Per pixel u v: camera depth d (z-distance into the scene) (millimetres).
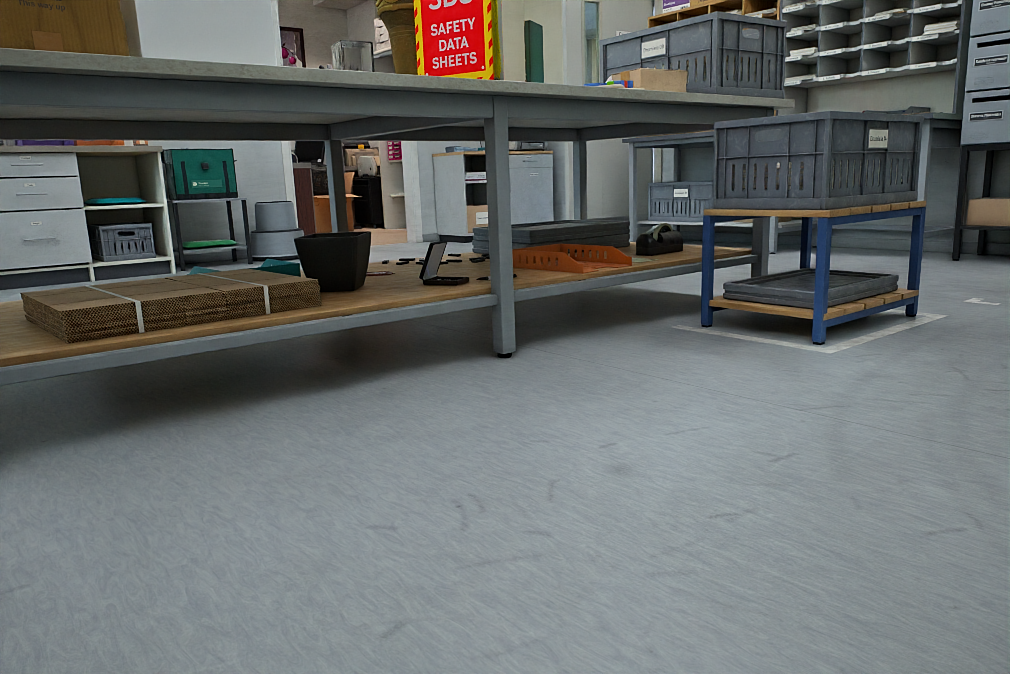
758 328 2546
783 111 4863
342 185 2939
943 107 4383
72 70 1421
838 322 2321
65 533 1191
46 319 1738
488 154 2137
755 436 1514
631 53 2954
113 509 1275
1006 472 1295
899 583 964
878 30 4437
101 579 1045
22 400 1977
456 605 950
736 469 1350
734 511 1184
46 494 1349
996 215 3994
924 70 4292
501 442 1532
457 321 2869
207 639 897
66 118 2308
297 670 833
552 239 3070
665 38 2795
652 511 1194
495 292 2215
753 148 2375
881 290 2550
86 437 1658
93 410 1862
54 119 2324
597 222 3480
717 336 2446
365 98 1849
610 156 5848
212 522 1212
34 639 909
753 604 929
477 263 2893
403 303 2053
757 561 1030
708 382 1915
